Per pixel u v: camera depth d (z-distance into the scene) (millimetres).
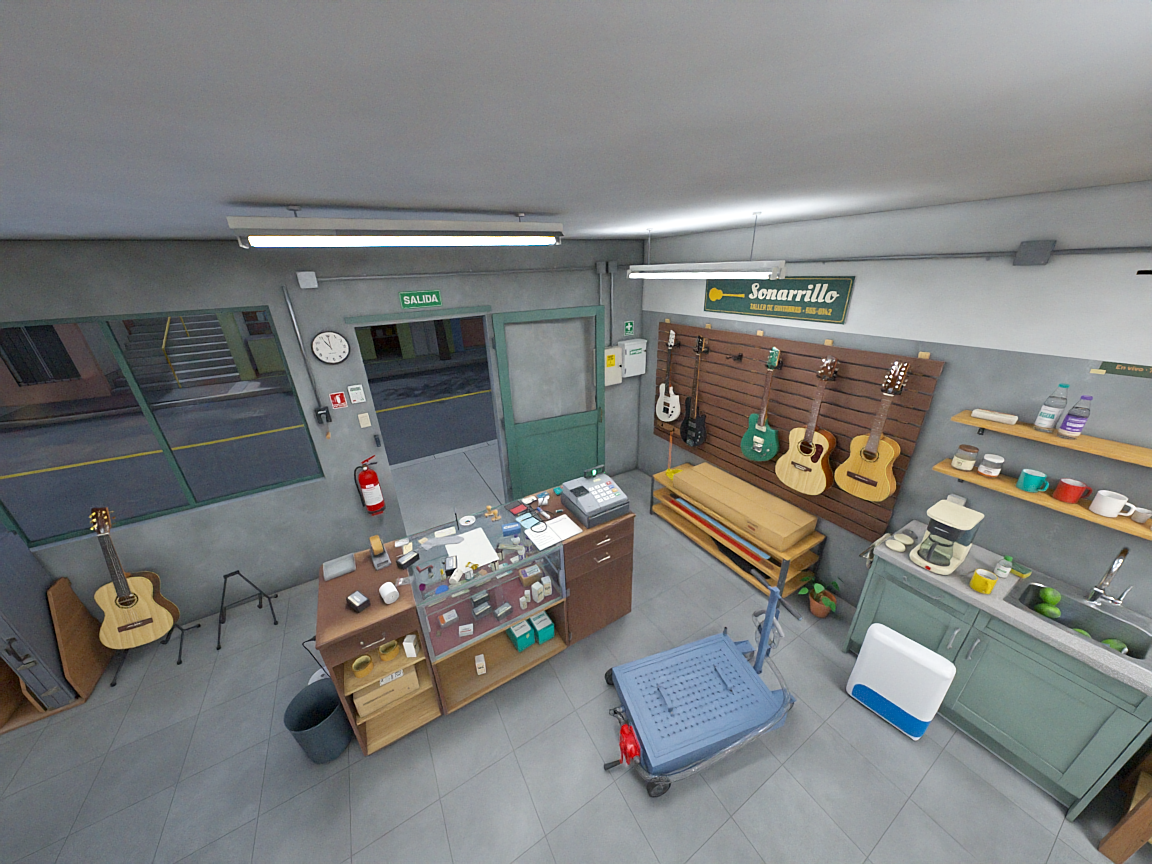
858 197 1647
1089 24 432
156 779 2058
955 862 1675
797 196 1556
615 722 2232
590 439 4140
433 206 1458
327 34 396
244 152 754
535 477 4043
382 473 3371
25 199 1088
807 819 1819
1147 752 1809
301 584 3323
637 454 4919
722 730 2013
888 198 1712
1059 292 1751
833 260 2489
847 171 1132
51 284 2128
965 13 402
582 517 2404
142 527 2662
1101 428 1736
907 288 2214
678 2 368
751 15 392
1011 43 465
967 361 2066
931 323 2158
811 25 412
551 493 2779
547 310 3456
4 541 2251
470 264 3187
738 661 2360
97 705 2431
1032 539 2004
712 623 2819
